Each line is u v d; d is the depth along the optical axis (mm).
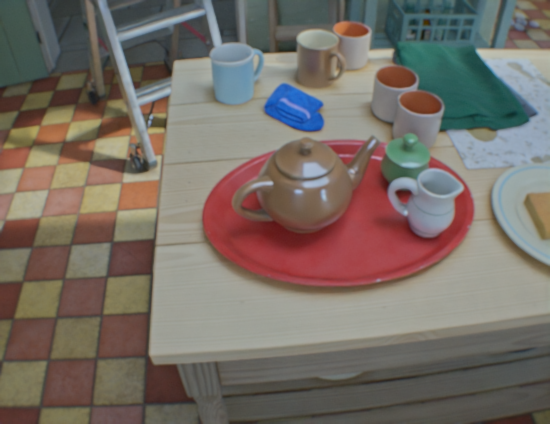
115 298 1611
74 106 2391
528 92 1000
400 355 712
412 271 666
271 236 739
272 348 620
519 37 2847
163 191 812
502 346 732
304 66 979
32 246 1774
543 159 847
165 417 1332
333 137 898
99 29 2989
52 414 1332
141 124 1898
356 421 1145
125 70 1799
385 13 2548
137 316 1563
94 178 2015
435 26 2287
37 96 2476
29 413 1332
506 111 911
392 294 665
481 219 756
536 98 984
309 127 905
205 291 677
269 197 690
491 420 1291
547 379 1188
